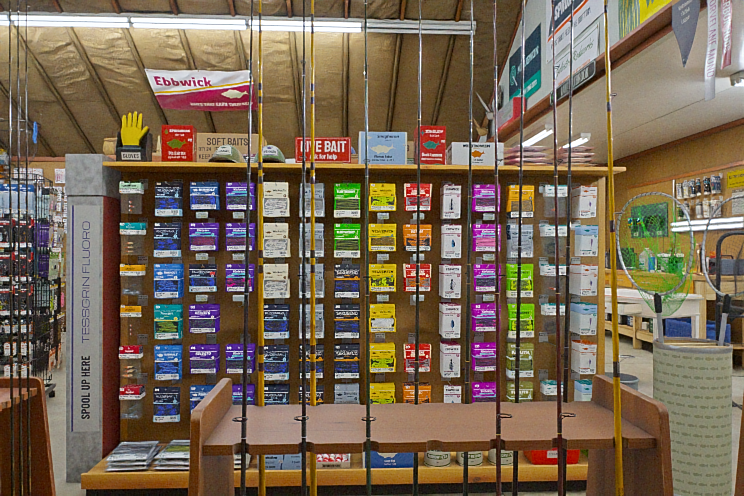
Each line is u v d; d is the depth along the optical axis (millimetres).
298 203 3007
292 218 3005
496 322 1015
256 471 2549
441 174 3027
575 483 2676
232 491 1237
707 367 2522
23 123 7368
